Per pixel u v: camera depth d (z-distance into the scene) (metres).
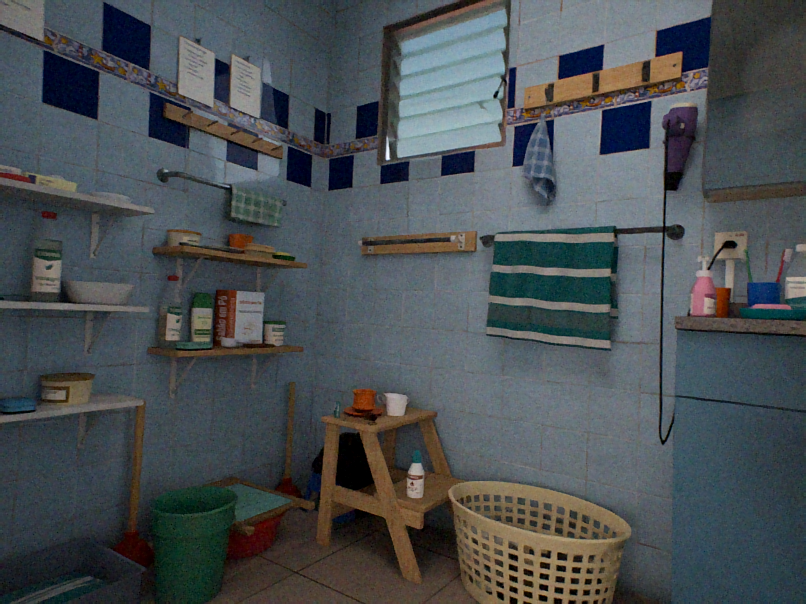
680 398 1.265
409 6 2.227
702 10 1.605
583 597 1.388
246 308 2.022
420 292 2.130
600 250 1.655
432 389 2.078
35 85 1.525
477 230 1.996
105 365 1.692
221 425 2.047
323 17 2.448
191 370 1.936
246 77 2.096
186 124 1.881
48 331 1.561
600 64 1.765
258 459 2.200
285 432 2.317
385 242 2.131
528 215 1.882
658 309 1.630
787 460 1.149
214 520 1.456
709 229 1.563
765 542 1.165
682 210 1.605
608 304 1.635
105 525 1.710
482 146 2.033
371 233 2.290
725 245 1.433
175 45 1.860
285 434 2.318
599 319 1.648
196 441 1.962
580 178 1.784
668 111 1.641
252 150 2.134
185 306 1.909
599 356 1.722
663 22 1.664
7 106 1.473
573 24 1.824
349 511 2.055
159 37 1.814
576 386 1.759
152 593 1.512
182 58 1.875
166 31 1.833
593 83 1.751
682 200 1.607
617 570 1.427
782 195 1.449
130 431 1.763
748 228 1.510
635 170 1.686
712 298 1.299
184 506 1.612
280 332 2.137
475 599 1.539
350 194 2.370
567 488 1.762
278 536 1.900
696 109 1.524
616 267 1.665
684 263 1.596
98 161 1.661
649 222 1.655
